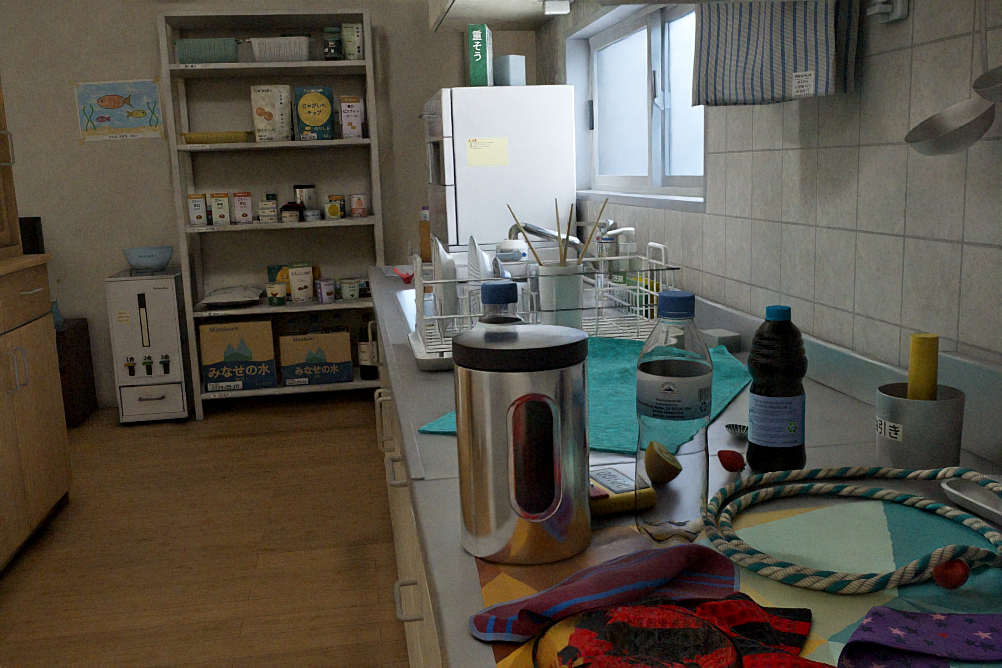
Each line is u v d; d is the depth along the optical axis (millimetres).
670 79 2190
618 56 2470
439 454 1048
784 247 1411
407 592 1896
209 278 4943
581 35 2624
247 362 4661
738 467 930
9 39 4604
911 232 1089
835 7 1161
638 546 774
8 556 2833
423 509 880
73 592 2737
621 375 1337
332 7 4805
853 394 1215
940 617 633
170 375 4559
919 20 1048
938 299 1046
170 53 4726
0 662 2351
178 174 4424
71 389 4544
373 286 2578
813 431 1081
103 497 3553
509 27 3011
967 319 999
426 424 1173
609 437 1074
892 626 608
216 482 3678
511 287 847
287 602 2621
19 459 2974
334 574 2792
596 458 1012
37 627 2529
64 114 4700
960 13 979
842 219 1240
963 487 862
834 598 670
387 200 5013
